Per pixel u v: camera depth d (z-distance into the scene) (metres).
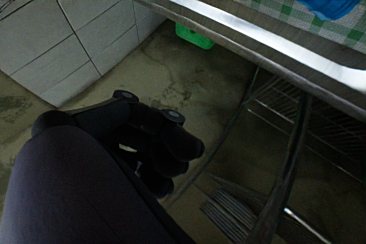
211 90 0.536
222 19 0.131
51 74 0.556
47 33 0.481
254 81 0.445
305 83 0.061
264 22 0.094
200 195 0.225
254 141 0.286
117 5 0.634
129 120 0.052
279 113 0.290
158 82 0.665
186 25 0.179
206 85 0.565
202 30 0.159
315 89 0.052
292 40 0.073
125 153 0.051
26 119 0.564
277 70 0.086
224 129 0.381
